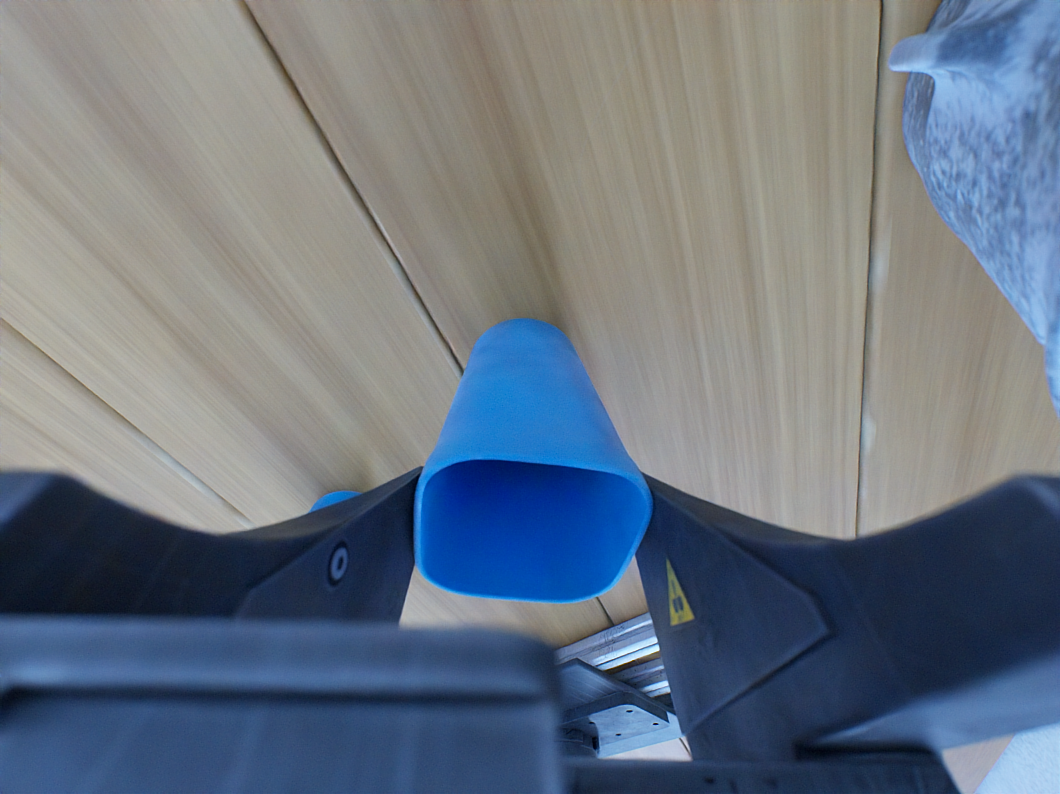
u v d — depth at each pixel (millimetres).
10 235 169
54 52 135
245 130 147
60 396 215
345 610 84
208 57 136
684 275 176
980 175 97
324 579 75
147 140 149
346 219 164
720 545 77
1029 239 83
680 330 191
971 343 193
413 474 130
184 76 139
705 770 57
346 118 145
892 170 153
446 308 185
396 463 240
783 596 59
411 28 131
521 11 129
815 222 163
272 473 246
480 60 136
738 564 71
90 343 197
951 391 209
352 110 144
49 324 191
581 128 146
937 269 174
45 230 168
